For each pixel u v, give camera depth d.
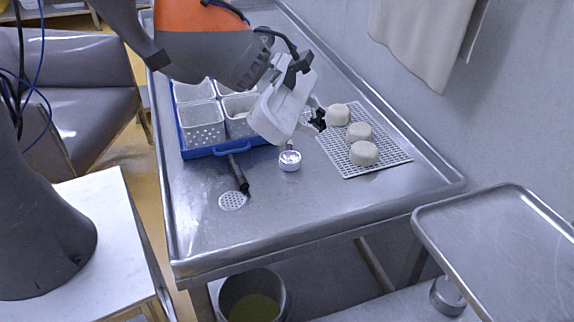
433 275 1.153
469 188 0.917
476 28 0.702
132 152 2.320
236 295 1.282
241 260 0.727
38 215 0.735
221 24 0.566
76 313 0.754
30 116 1.441
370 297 1.365
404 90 1.086
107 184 1.036
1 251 0.719
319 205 0.832
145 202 1.998
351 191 0.864
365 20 1.207
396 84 1.118
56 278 0.790
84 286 0.799
